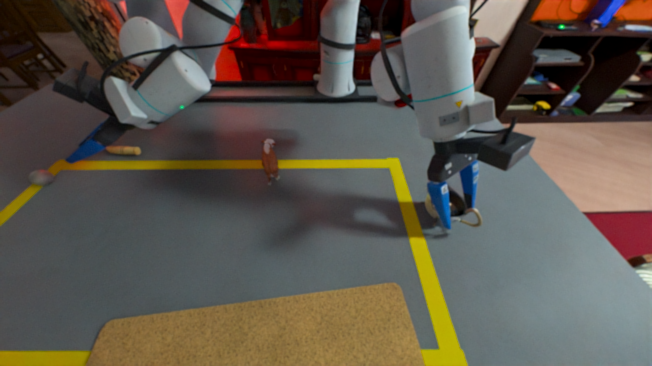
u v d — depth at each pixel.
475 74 2.080
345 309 0.415
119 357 0.367
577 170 1.831
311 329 0.394
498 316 0.412
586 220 0.549
